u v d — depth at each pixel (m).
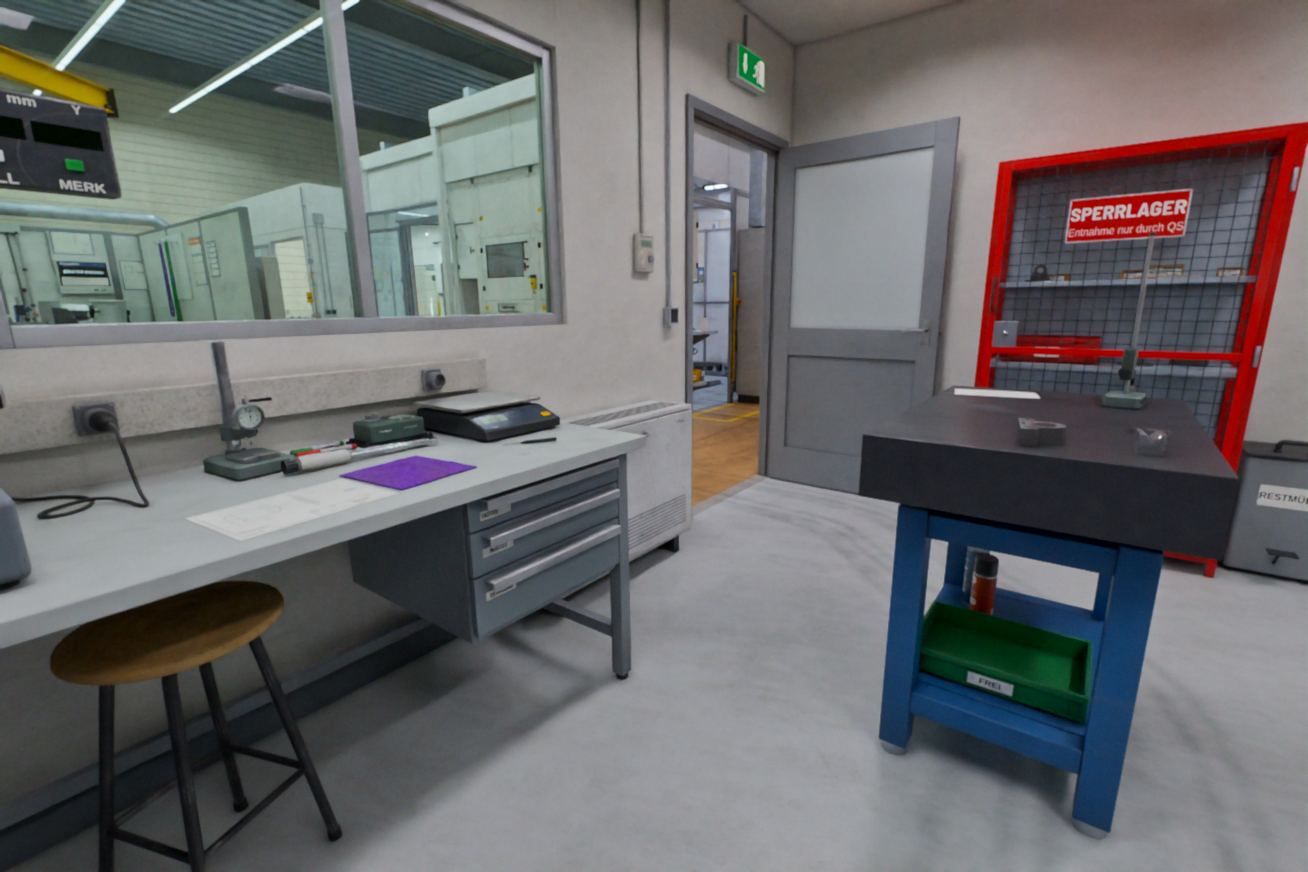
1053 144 2.990
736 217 6.837
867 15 3.254
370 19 7.572
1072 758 1.331
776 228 3.790
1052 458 1.154
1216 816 1.386
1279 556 2.490
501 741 1.649
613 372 2.674
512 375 2.217
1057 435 1.239
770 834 1.351
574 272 2.404
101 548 0.961
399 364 1.856
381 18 7.678
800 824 1.376
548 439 1.668
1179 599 2.389
